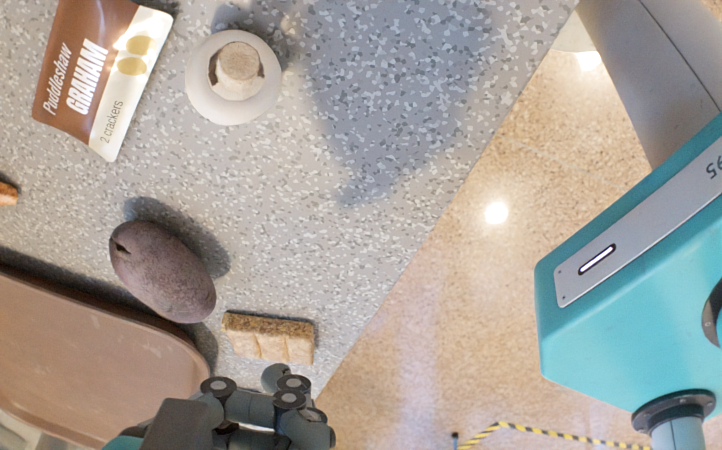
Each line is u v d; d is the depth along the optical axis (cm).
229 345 42.3
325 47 23.1
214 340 42.0
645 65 50.1
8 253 37.5
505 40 21.8
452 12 21.3
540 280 41.8
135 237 30.0
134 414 56.5
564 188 142.3
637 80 51.4
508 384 220.3
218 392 19.8
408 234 30.9
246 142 27.4
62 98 24.8
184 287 31.2
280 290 36.1
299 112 25.7
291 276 34.9
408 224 30.3
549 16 20.8
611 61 59.4
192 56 21.1
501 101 24.0
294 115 25.9
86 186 31.0
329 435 18.6
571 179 139.8
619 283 33.8
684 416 41.9
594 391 43.0
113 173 29.9
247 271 35.0
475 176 143.1
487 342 198.6
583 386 42.5
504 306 181.8
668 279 32.0
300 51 23.3
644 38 51.8
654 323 35.4
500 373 214.2
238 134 27.0
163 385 49.1
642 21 53.3
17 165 30.3
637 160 132.3
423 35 22.2
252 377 45.8
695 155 31.9
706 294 32.7
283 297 36.6
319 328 38.9
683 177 32.0
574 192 142.9
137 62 23.4
